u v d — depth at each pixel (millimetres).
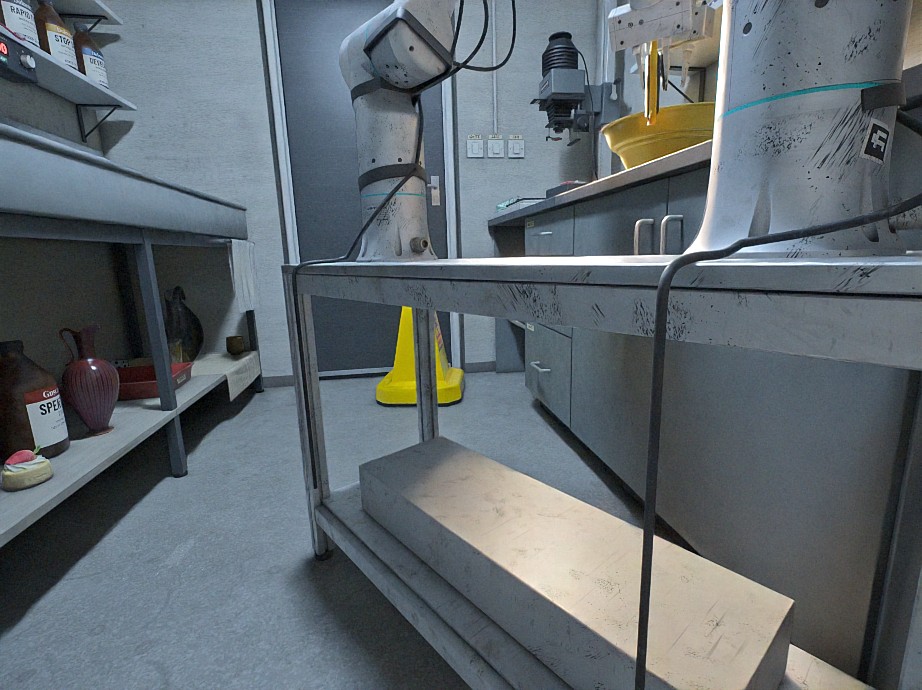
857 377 536
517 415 1855
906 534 522
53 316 1686
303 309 898
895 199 336
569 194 1289
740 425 724
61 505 1265
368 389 2282
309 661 752
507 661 575
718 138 389
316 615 848
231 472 1431
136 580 956
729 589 552
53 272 1699
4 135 803
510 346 2493
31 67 1367
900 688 246
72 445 1126
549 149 2372
